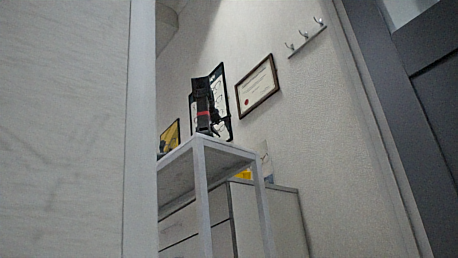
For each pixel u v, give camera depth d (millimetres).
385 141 1091
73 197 419
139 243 441
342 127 1672
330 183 1666
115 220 436
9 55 449
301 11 2077
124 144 493
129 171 477
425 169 930
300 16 2076
